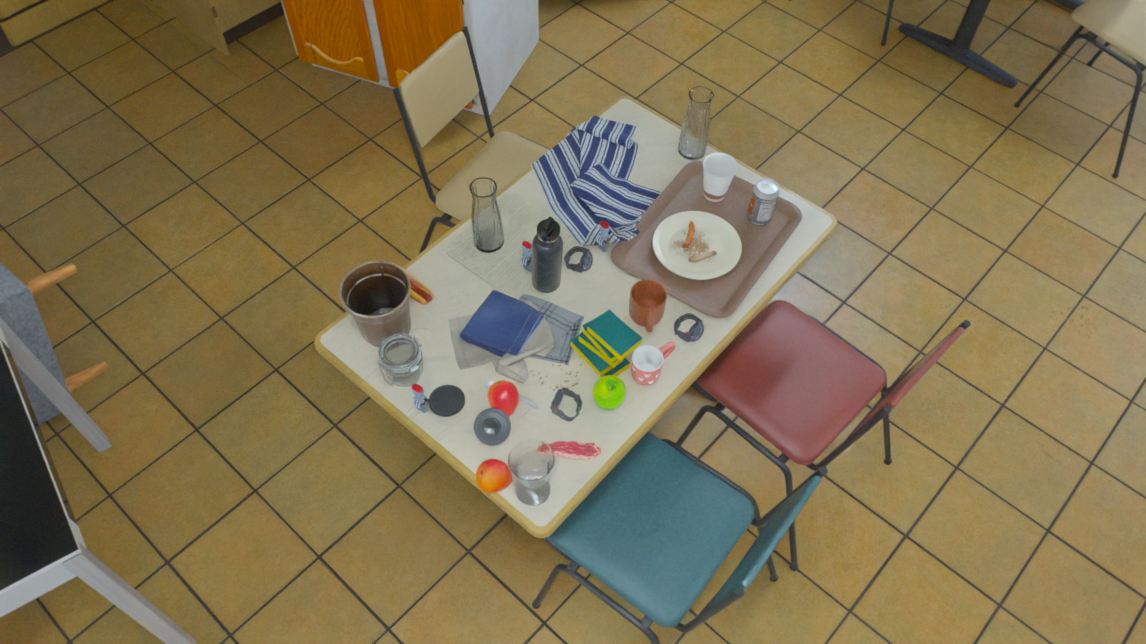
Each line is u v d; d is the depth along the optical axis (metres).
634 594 2.112
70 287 3.149
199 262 3.222
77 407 2.604
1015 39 4.026
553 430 2.013
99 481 2.735
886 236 3.349
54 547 1.818
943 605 2.562
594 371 2.103
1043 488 2.775
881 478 2.785
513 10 3.566
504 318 2.164
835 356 2.502
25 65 3.811
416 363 2.008
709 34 4.009
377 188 3.442
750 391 2.433
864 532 2.683
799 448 2.338
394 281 2.110
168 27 3.970
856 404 2.417
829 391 2.438
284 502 2.705
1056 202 3.463
